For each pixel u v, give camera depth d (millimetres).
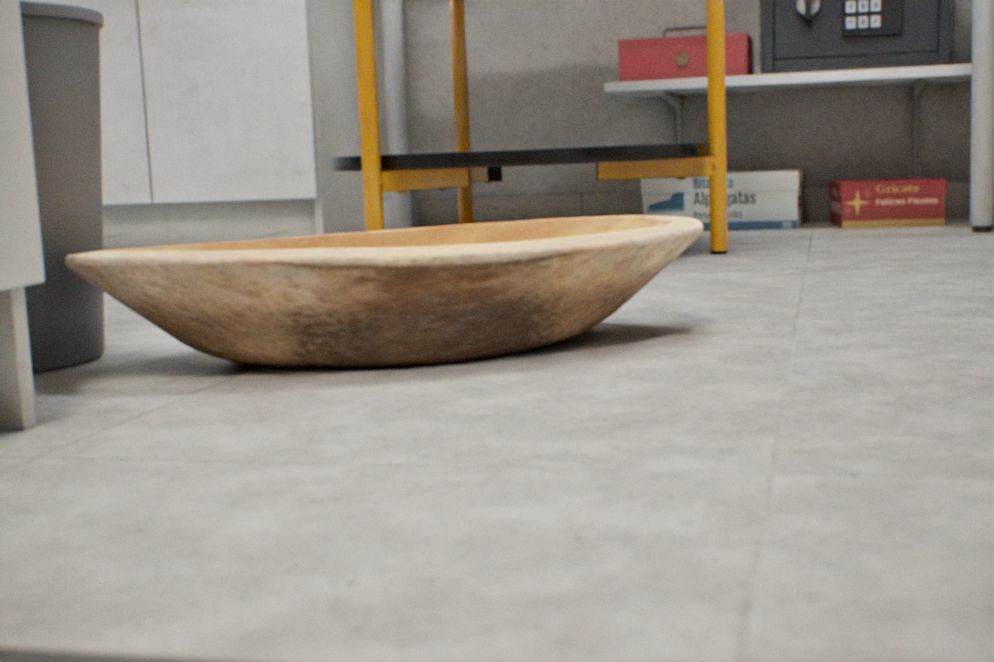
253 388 1024
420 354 1081
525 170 2949
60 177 1133
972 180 2304
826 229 2531
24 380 895
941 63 2351
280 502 682
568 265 1101
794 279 1660
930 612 490
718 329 1246
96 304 1196
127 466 777
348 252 1045
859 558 556
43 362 1141
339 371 1089
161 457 797
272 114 2455
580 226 1304
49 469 777
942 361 1025
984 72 2262
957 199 2730
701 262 1943
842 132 2773
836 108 2769
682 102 2838
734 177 2575
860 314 1312
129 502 694
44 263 1130
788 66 2414
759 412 861
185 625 507
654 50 2507
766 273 1748
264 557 589
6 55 847
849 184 2513
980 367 993
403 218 2555
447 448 792
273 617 512
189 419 911
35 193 878
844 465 714
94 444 842
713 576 540
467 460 759
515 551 584
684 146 1934
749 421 834
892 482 675
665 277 1747
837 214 2599
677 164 2050
